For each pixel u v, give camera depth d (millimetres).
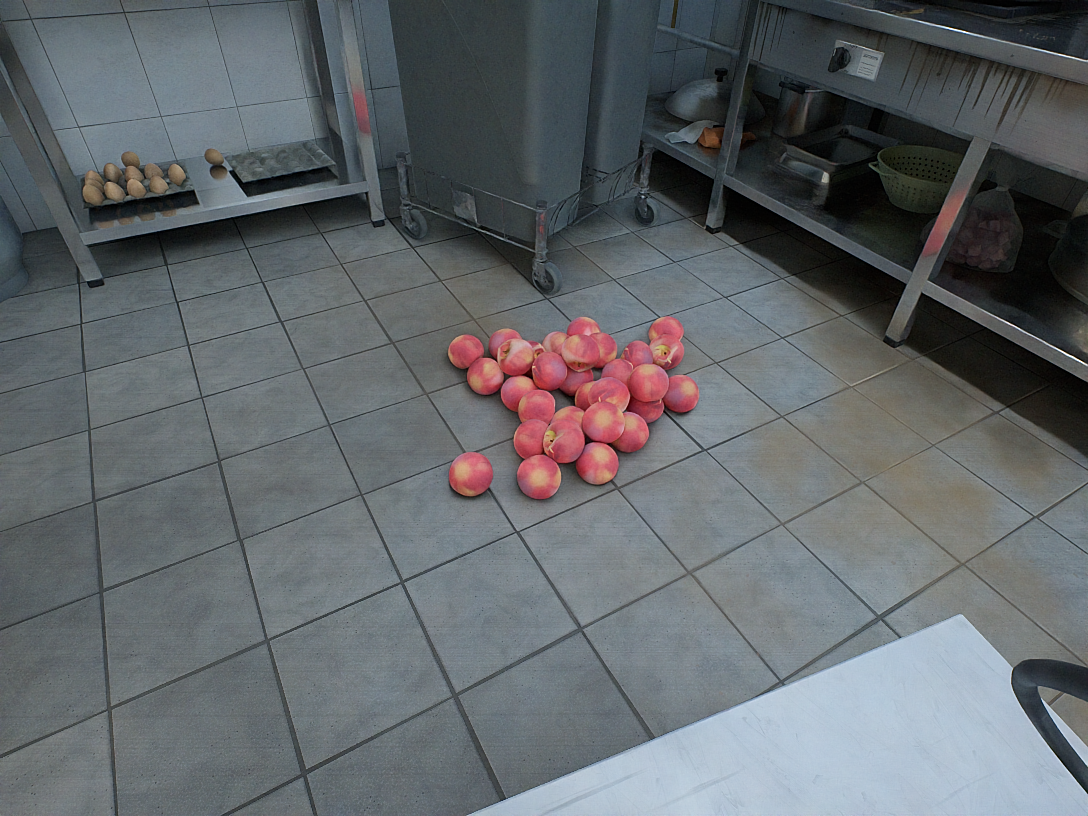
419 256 1758
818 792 360
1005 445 1254
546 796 355
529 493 1093
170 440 1213
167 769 793
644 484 1157
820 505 1132
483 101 1425
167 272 1664
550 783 360
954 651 425
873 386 1382
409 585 992
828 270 1748
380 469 1170
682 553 1048
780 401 1337
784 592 998
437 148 1590
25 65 1600
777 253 1814
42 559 1012
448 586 993
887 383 1390
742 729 384
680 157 1900
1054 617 976
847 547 1065
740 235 1893
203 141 1886
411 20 1430
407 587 990
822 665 912
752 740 380
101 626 932
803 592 998
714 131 1920
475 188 1568
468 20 1328
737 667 907
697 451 1224
